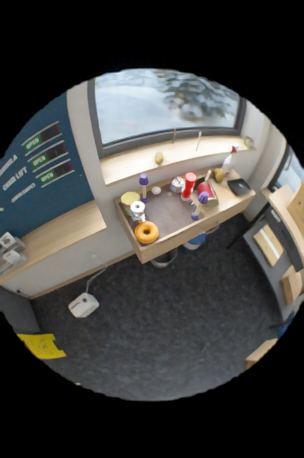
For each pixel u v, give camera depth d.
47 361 0.866
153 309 1.313
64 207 0.664
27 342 0.607
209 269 1.487
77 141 0.452
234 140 0.978
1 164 0.255
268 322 1.144
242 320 1.215
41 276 1.048
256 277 1.425
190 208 0.785
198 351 1.102
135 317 1.276
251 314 1.234
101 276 1.447
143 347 1.140
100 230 0.656
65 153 0.451
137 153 0.799
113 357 1.074
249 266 1.489
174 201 0.804
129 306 1.322
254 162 1.196
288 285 0.945
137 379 0.952
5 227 0.499
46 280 1.141
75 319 1.231
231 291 1.372
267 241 1.251
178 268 1.495
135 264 1.511
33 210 0.562
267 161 1.106
